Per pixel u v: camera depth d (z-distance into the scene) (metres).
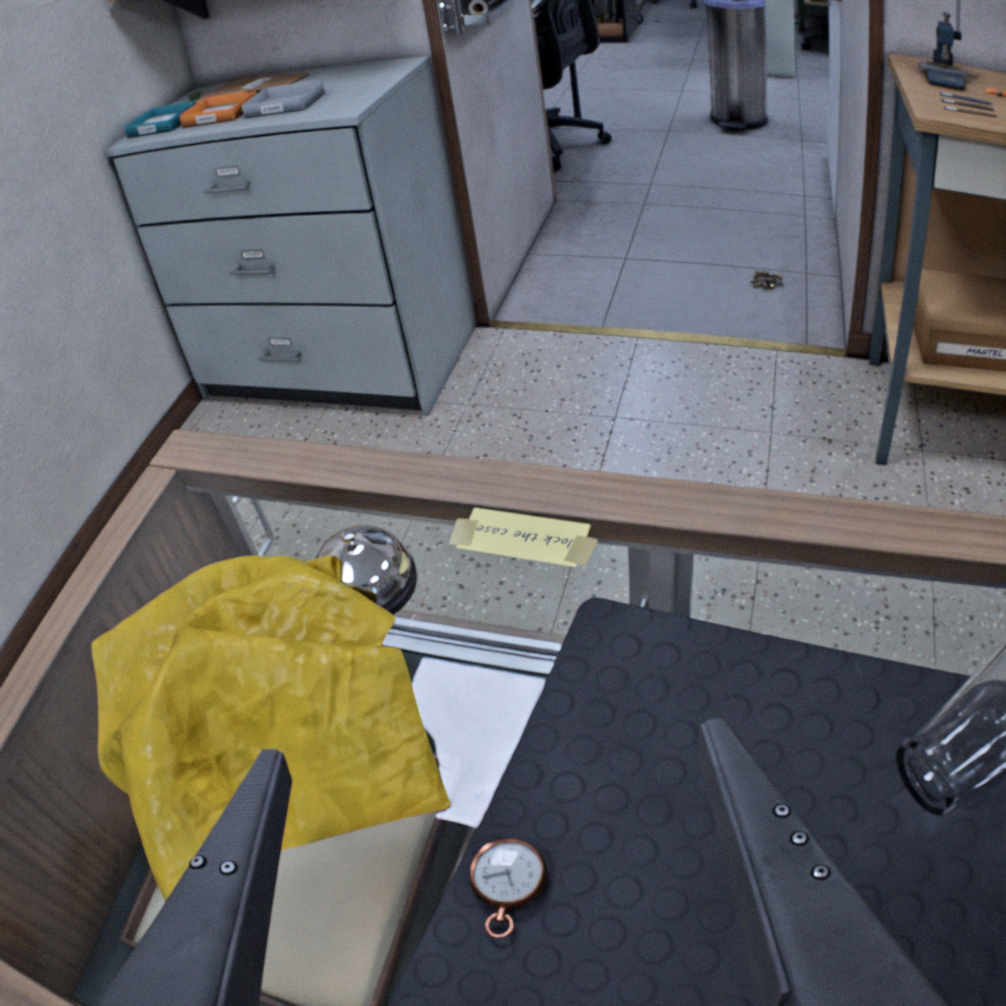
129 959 0.119
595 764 0.552
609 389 2.310
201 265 2.129
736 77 3.378
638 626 0.627
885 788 0.502
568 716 0.581
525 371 2.412
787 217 2.909
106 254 2.030
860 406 2.143
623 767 0.547
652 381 2.313
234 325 2.252
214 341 2.316
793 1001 0.108
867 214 1.986
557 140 3.353
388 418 2.340
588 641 0.624
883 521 0.671
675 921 0.464
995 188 1.407
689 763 0.542
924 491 1.903
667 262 2.751
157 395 2.333
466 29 2.117
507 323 2.594
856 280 2.130
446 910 0.488
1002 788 0.481
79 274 1.945
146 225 2.092
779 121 3.605
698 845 0.499
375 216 1.945
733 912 0.462
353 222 1.919
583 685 0.597
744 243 2.796
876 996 0.103
